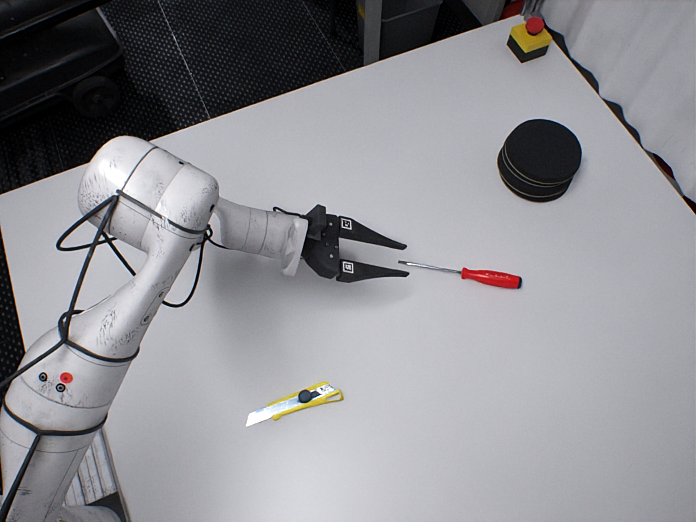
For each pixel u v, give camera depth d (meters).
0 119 1.870
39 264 1.035
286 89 2.139
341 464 0.886
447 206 1.091
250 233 0.807
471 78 1.232
